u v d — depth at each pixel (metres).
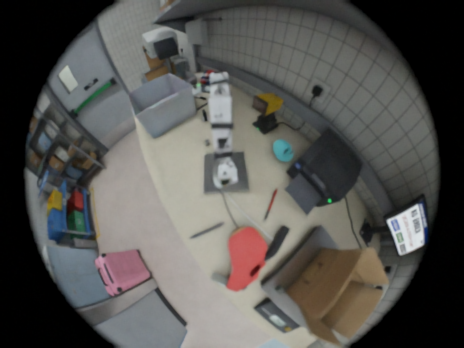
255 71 0.531
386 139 0.208
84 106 0.803
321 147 0.310
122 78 0.984
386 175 0.250
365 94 0.205
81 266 0.453
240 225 0.368
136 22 0.465
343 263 0.162
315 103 0.400
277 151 0.436
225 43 0.511
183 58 1.008
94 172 1.387
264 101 0.367
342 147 0.313
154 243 1.050
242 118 0.581
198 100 0.657
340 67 0.221
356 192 0.416
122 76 0.963
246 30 0.360
